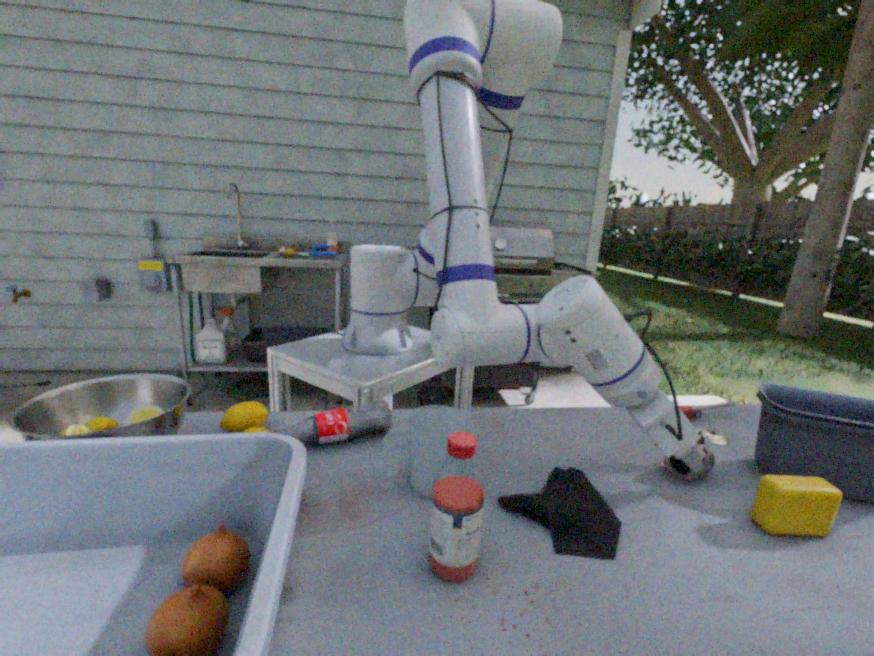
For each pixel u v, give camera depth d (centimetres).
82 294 271.3
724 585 49.2
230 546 44.0
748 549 55.1
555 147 288.4
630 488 66.7
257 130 260.3
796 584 49.9
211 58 247.4
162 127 252.7
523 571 49.7
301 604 44.0
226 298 284.4
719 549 54.8
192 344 267.2
